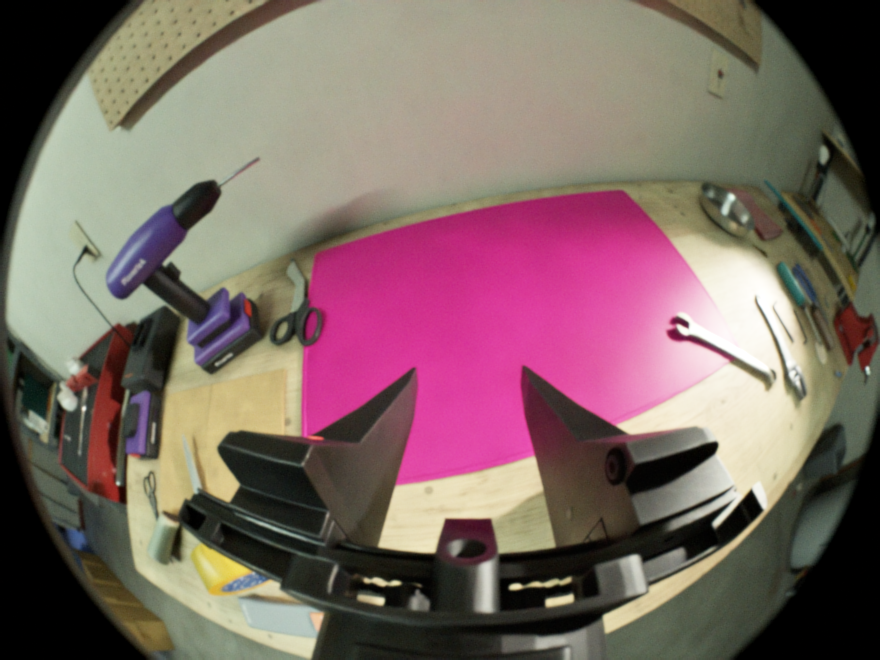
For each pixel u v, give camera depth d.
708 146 0.364
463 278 0.364
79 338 0.398
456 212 0.445
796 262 0.273
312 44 0.207
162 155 0.234
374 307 0.360
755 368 0.212
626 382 0.258
